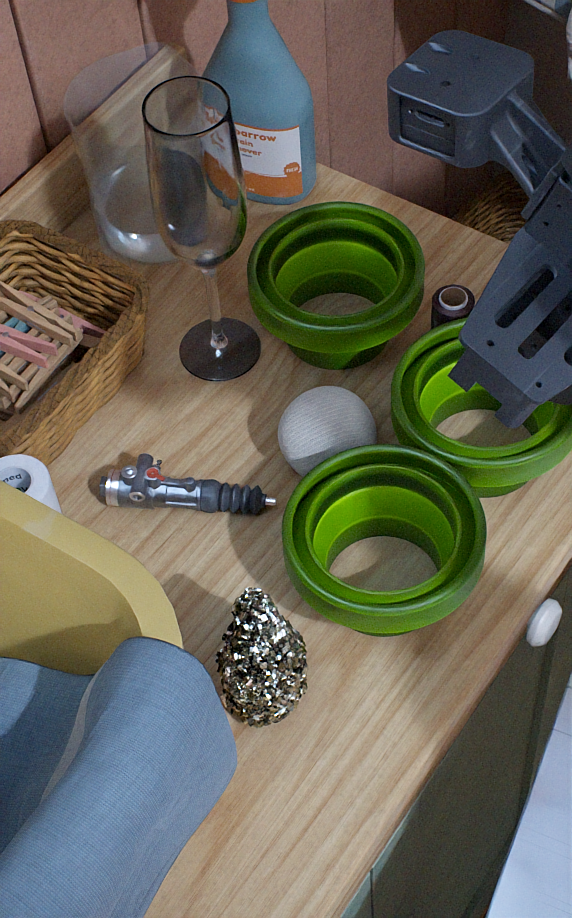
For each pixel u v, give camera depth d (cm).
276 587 89.4
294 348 100.1
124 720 67.2
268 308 94.4
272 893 78.2
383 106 153.7
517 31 172.4
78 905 63.8
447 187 179.5
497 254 105.1
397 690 84.8
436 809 114.2
